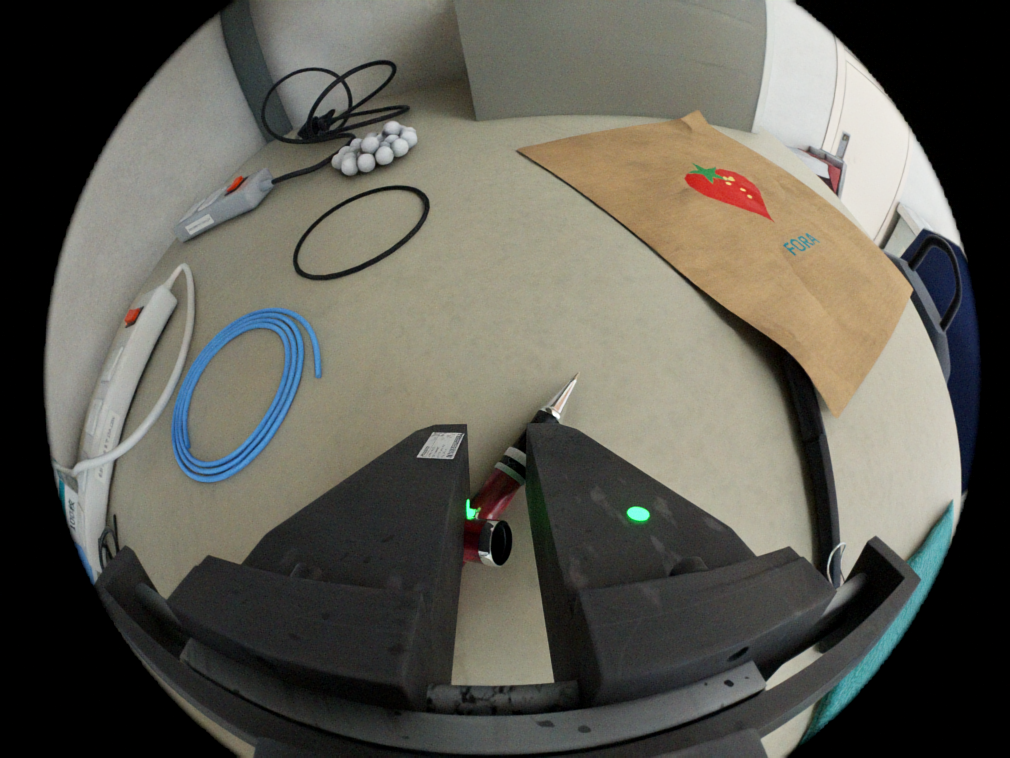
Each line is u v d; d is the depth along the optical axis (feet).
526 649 0.288
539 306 0.516
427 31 1.291
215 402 0.502
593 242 0.582
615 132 0.848
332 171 0.956
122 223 0.721
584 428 0.410
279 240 0.759
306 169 0.934
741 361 0.429
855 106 0.999
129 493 0.413
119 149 0.468
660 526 0.181
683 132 0.847
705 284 0.495
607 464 0.261
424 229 0.662
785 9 0.591
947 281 0.609
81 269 0.501
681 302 0.493
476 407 0.441
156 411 0.454
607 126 0.888
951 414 0.281
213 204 0.869
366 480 0.231
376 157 0.824
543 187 0.699
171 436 0.476
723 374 0.422
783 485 0.334
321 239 0.713
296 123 1.709
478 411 0.437
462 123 1.013
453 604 0.190
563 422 0.417
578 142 0.817
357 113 1.278
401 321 0.533
